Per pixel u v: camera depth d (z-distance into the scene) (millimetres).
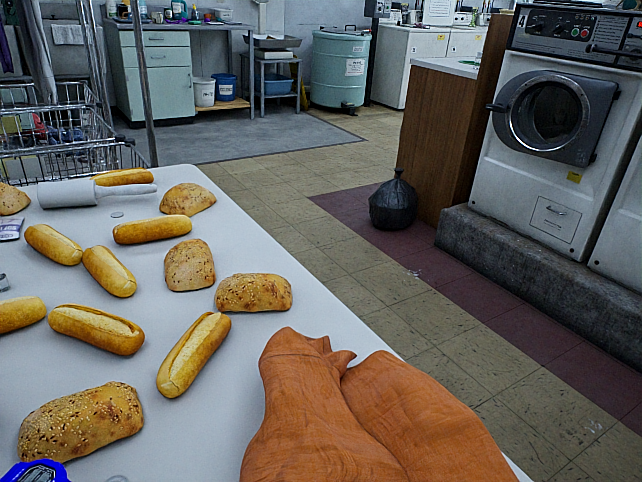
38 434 437
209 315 607
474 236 2395
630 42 1716
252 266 779
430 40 5283
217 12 4544
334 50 4860
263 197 3094
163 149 3810
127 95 4041
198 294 701
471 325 2034
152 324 635
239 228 895
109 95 4489
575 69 1919
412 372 505
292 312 678
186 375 524
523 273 2194
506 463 429
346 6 5472
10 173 1580
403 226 2771
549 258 2123
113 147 2039
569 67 1937
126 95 4073
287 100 5593
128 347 565
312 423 425
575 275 2005
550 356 1890
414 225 2868
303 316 671
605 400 1698
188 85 4274
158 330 625
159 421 498
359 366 554
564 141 1966
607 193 1923
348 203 3095
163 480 441
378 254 2527
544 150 2021
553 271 2057
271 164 3660
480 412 1613
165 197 924
